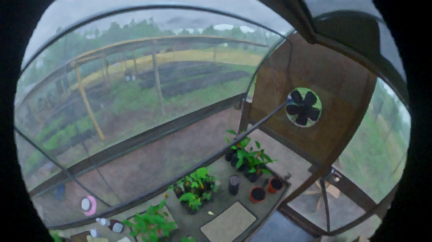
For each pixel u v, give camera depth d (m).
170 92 3.970
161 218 0.575
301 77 0.695
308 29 0.255
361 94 0.346
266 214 0.708
